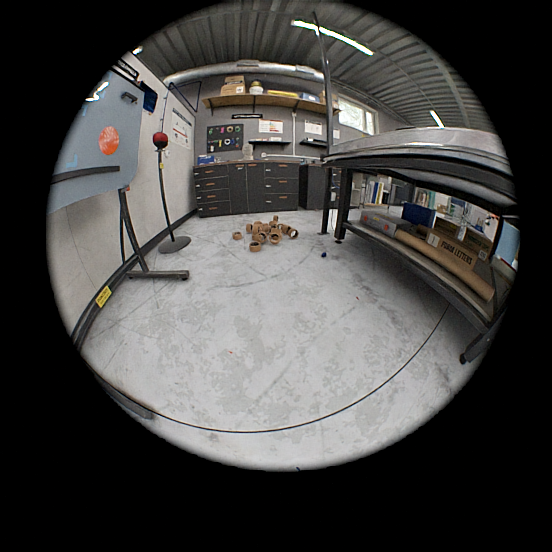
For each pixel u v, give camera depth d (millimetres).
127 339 230
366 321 485
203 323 478
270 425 125
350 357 343
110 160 248
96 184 197
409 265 534
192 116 1707
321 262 969
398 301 544
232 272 852
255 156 2516
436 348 197
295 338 453
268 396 230
